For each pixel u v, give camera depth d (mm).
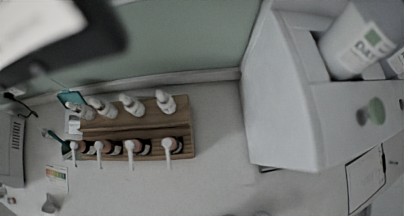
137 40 323
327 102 182
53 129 488
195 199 427
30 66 84
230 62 455
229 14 281
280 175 441
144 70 448
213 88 529
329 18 233
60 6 52
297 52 206
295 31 217
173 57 405
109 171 449
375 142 160
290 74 209
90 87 473
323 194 410
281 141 253
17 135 422
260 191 429
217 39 353
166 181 444
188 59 422
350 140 165
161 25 293
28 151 454
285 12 230
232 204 420
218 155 466
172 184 441
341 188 409
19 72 86
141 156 367
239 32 333
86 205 408
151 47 355
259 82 335
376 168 409
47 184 416
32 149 459
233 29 323
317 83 191
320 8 218
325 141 167
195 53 399
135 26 283
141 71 451
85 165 452
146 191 433
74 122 435
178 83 526
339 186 412
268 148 311
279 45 227
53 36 68
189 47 373
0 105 461
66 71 374
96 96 527
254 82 367
